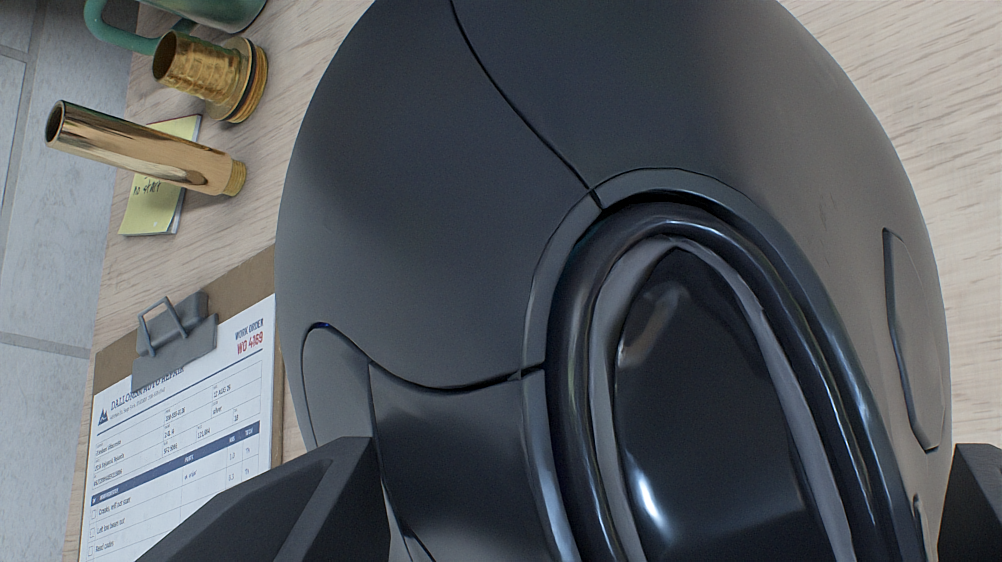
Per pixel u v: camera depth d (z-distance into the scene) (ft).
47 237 2.966
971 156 1.258
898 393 0.396
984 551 0.346
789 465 0.354
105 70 3.154
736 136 0.377
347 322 0.397
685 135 0.365
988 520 0.342
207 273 2.457
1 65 2.978
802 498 0.354
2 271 2.879
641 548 0.336
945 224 1.262
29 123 2.994
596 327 0.339
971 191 1.249
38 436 2.855
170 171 2.331
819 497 0.356
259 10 2.531
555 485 0.321
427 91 0.398
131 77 2.991
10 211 2.920
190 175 2.353
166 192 2.658
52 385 2.901
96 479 2.590
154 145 2.301
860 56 1.390
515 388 0.325
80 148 2.230
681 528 0.341
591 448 0.324
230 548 0.365
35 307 2.912
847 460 0.348
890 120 1.340
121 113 3.158
